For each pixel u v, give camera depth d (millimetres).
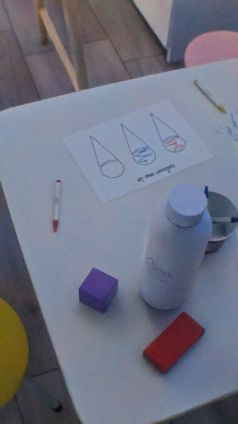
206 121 923
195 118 926
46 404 1124
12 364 882
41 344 1201
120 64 1731
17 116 912
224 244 787
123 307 726
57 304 724
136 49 1778
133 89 959
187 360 687
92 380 667
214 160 875
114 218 805
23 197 819
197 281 752
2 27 1824
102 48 1773
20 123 903
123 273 755
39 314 1242
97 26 1841
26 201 815
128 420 640
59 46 1501
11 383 865
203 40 1374
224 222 749
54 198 820
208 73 994
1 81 1667
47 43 1772
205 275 758
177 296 683
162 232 579
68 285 741
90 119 914
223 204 774
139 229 796
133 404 652
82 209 811
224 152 886
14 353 893
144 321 716
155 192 834
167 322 716
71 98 940
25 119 908
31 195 821
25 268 1307
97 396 656
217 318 722
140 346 696
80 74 1288
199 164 869
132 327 710
